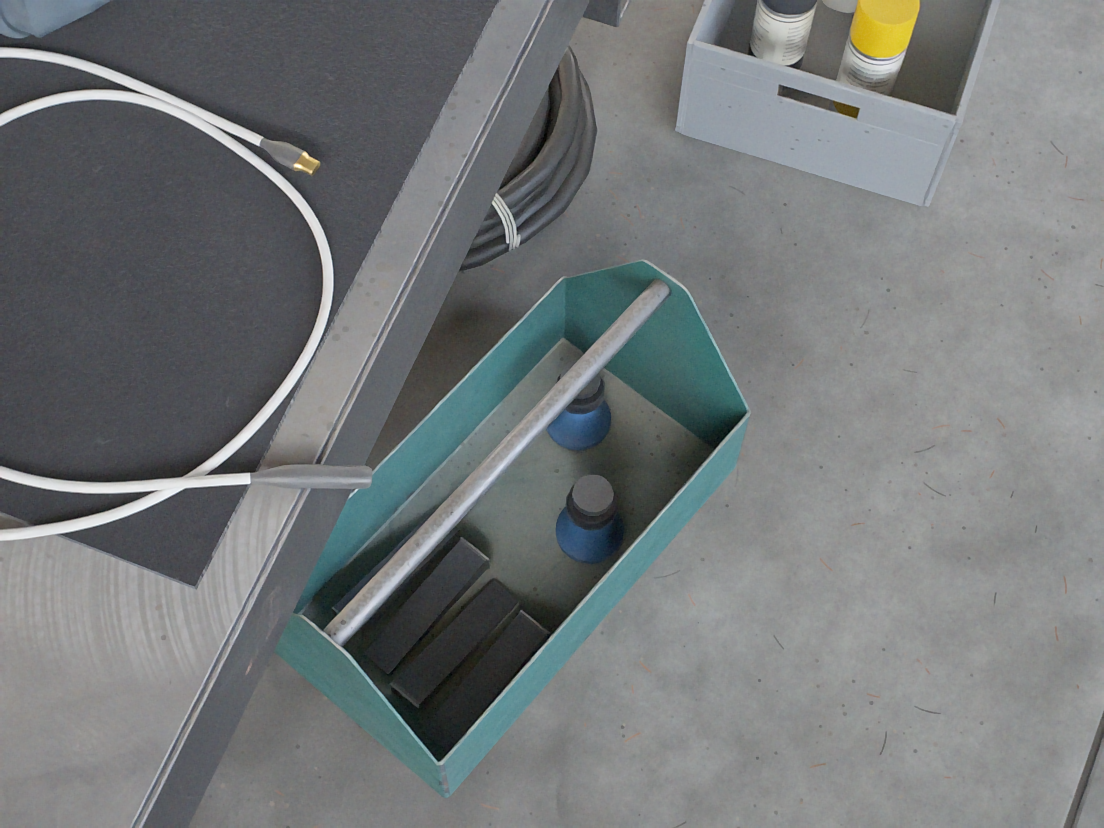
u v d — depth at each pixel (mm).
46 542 643
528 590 1652
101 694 616
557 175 1838
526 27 757
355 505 1583
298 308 686
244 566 639
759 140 1857
